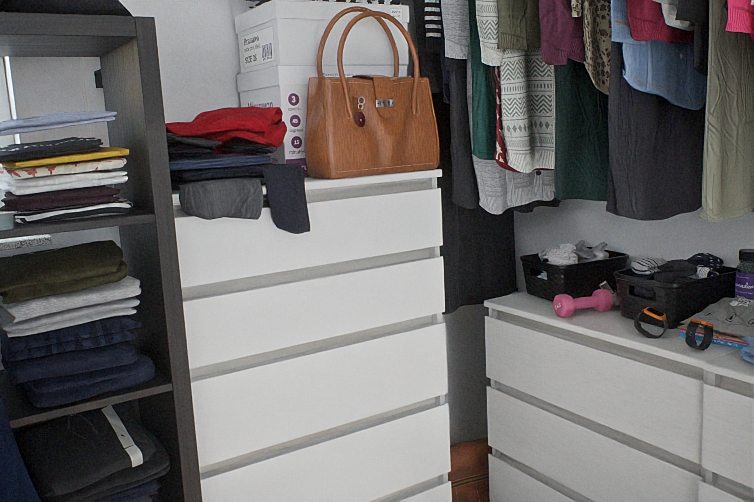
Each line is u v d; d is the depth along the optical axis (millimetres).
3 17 1219
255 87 1802
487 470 2248
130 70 1409
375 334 1817
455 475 2206
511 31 1718
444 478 1969
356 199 1695
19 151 1319
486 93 1877
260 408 1625
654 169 1606
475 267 2278
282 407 1655
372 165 1692
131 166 1507
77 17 1280
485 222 2273
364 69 1806
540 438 1935
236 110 1701
